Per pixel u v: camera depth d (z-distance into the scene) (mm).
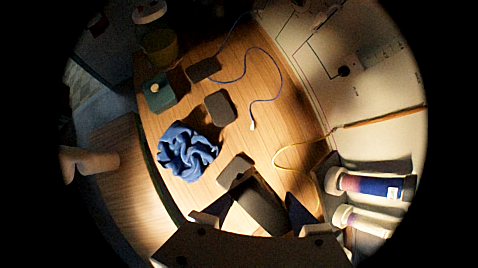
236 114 365
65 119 591
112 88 972
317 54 221
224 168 324
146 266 628
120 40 601
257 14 304
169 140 264
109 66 729
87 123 804
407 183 68
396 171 119
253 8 301
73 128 699
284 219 127
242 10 462
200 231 65
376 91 138
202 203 296
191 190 296
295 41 253
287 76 442
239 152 348
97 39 415
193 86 348
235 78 386
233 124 358
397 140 116
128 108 1009
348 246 339
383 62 105
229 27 425
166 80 288
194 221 82
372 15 78
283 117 403
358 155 212
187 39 371
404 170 100
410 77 68
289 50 285
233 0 467
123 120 422
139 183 397
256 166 352
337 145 266
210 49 384
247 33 440
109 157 320
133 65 306
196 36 381
